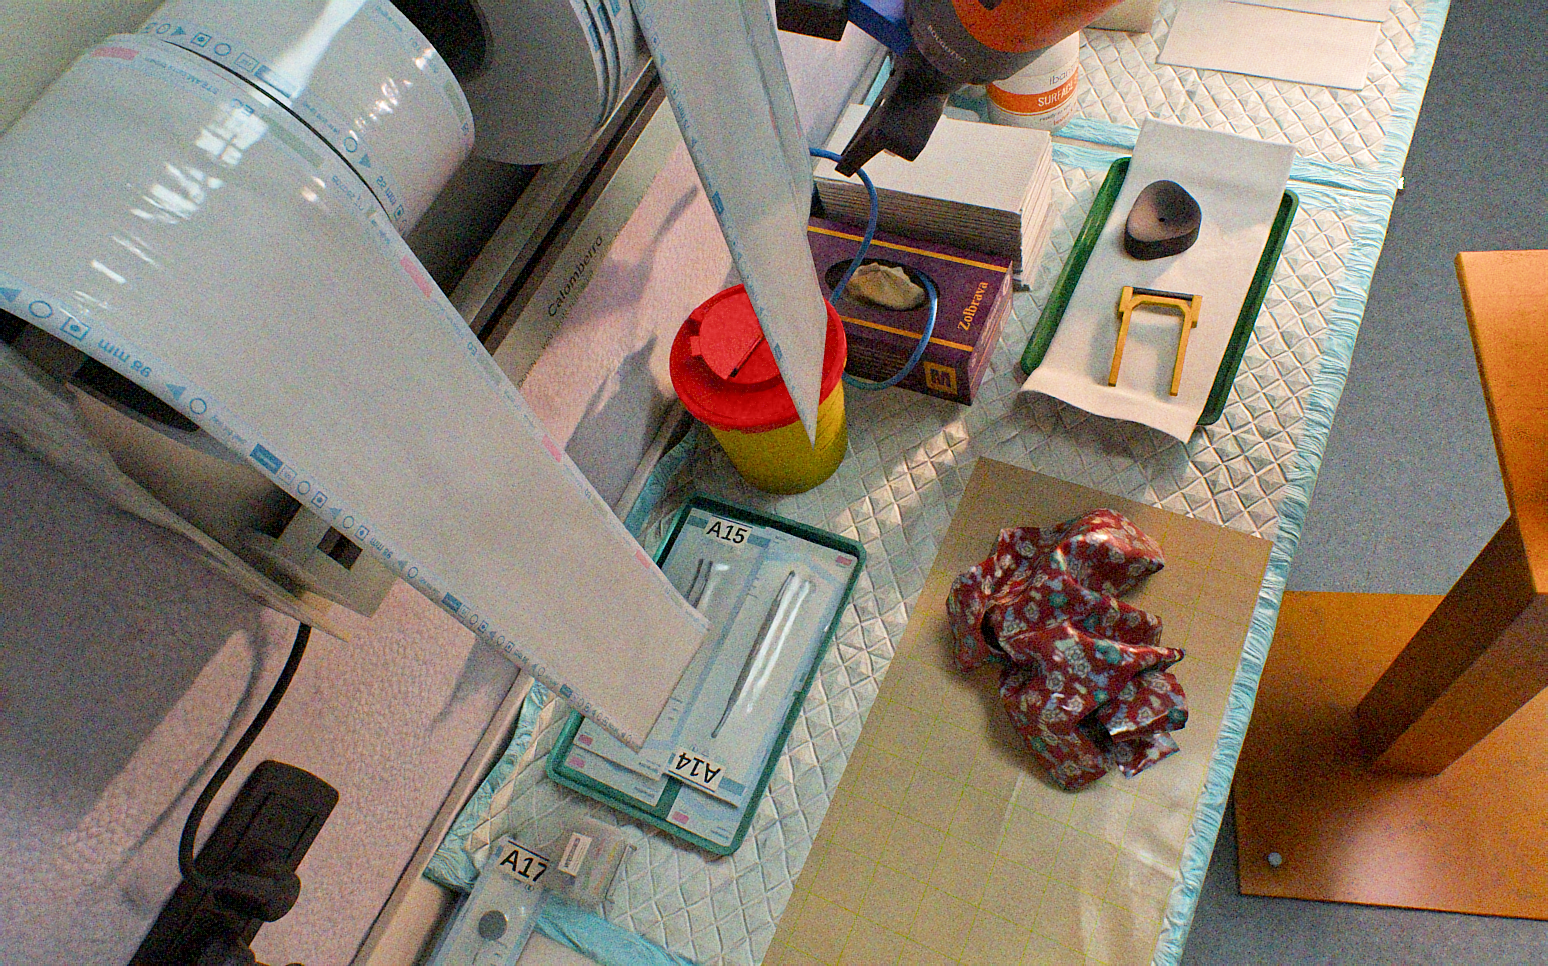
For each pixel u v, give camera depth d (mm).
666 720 910
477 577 493
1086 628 827
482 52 469
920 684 903
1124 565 872
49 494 502
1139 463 967
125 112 335
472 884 883
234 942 654
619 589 619
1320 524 1849
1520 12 2324
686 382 911
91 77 343
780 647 928
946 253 1032
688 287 978
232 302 342
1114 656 803
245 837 664
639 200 669
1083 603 825
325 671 700
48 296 312
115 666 560
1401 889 1552
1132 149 1149
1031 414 1011
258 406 358
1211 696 856
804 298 656
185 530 490
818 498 1008
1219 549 914
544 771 924
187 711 609
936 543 964
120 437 473
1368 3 1185
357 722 742
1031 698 803
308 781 703
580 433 888
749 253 571
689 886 858
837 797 870
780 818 871
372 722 756
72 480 505
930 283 1021
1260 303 1006
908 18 726
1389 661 1707
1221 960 1560
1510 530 1140
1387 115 1108
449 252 598
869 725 894
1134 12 1202
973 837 836
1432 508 1828
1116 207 1108
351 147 372
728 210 539
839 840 853
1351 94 1130
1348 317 1001
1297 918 1568
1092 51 1228
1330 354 986
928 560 958
